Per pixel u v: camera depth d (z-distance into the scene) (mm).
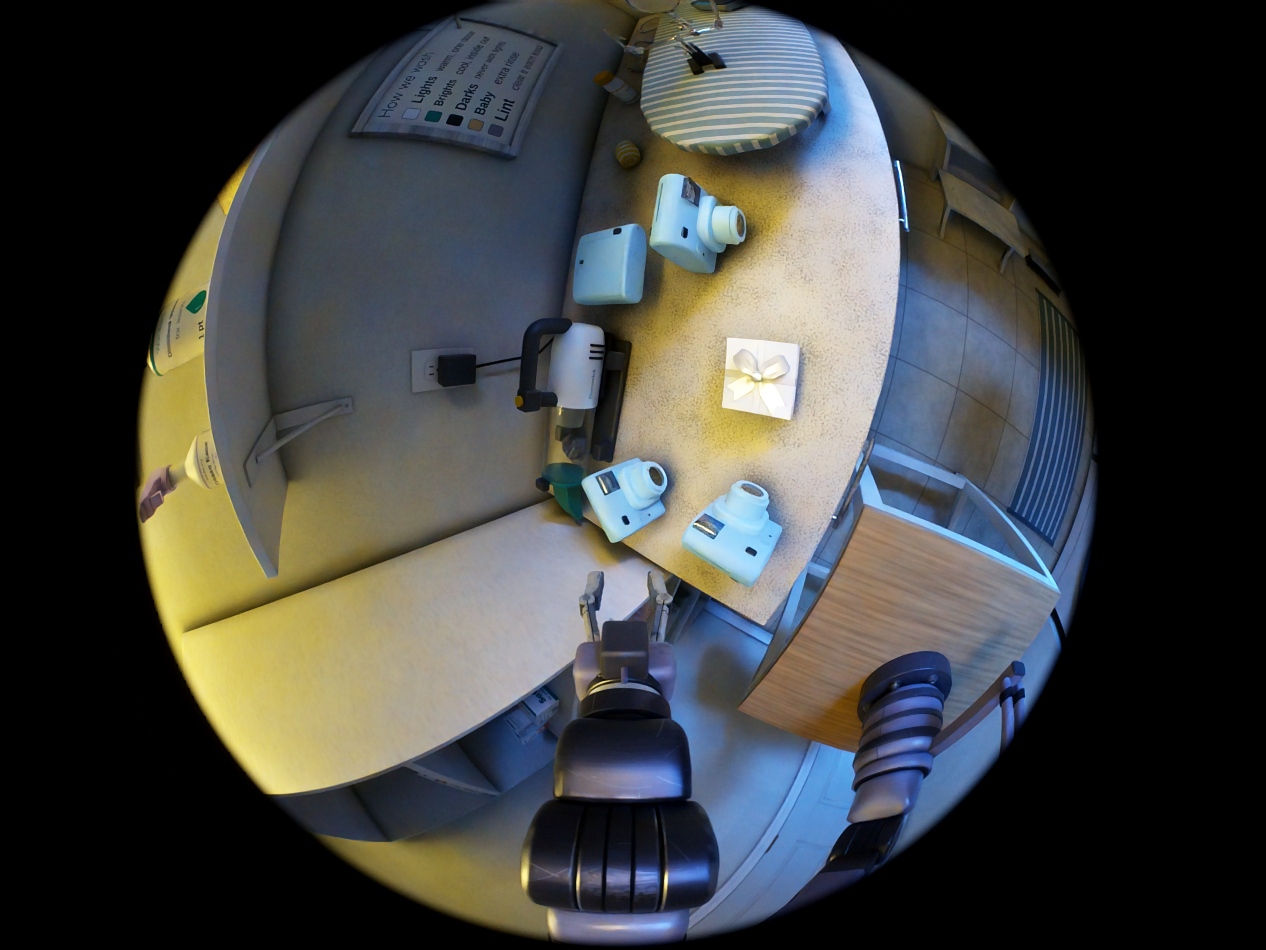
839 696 358
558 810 51
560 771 69
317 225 156
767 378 307
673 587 664
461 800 405
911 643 264
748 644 1279
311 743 95
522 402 418
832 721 365
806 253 261
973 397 521
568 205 448
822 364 295
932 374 643
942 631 221
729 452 408
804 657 409
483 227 362
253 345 131
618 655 118
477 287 413
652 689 118
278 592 255
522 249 436
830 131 139
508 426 588
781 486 368
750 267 315
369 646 282
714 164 279
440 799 377
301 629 235
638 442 509
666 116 198
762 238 290
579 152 384
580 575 531
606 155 376
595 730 86
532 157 334
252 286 91
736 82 116
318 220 152
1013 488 396
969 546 203
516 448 626
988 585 162
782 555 383
